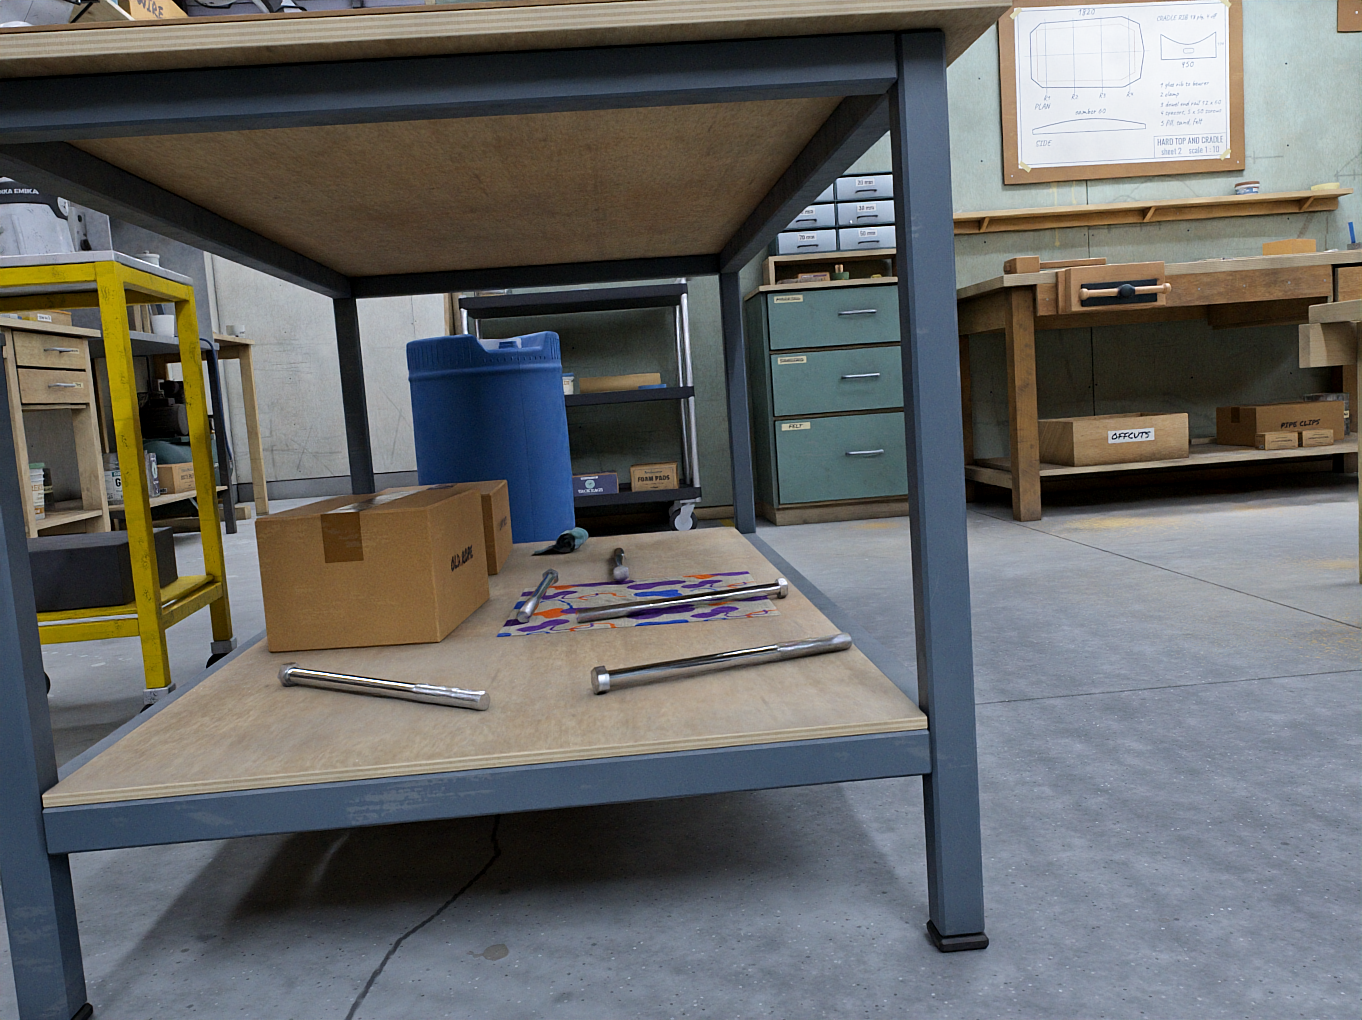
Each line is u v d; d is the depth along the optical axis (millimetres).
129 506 1751
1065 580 2608
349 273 2157
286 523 1378
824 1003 903
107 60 828
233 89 862
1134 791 1300
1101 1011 864
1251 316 4056
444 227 1695
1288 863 1090
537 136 1160
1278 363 4444
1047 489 4438
